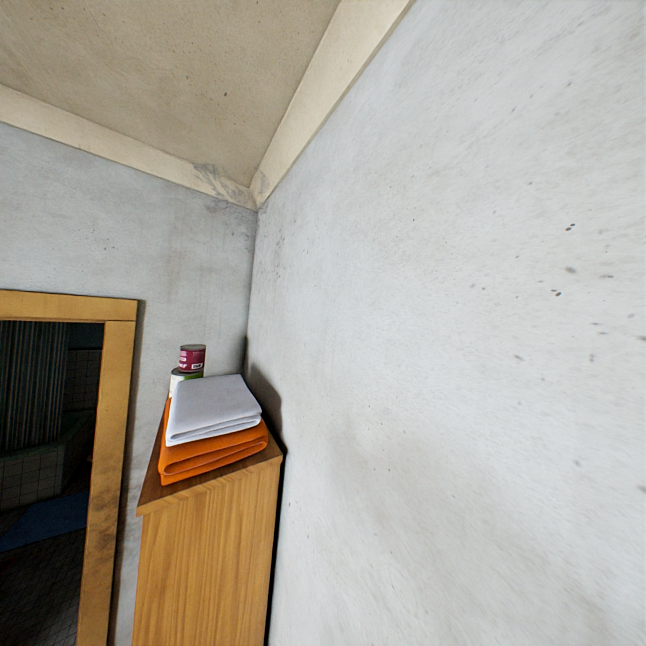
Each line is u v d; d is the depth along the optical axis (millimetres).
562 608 143
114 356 746
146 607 374
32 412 1793
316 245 486
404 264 275
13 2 384
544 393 159
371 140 350
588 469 139
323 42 394
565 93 162
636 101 134
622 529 127
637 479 124
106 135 678
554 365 155
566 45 163
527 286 171
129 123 637
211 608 440
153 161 768
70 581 1348
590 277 144
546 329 160
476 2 223
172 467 394
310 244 513
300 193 591
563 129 161
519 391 171
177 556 398
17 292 617
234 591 466
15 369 1720
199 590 424
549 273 161
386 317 294
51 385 1834
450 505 207
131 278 774
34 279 645
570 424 147
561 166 160
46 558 1449
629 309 131
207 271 915
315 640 373
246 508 471
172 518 389
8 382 1714
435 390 228
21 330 1732
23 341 1744
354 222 372
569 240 154
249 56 434
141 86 519
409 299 265
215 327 947
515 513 167
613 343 134
